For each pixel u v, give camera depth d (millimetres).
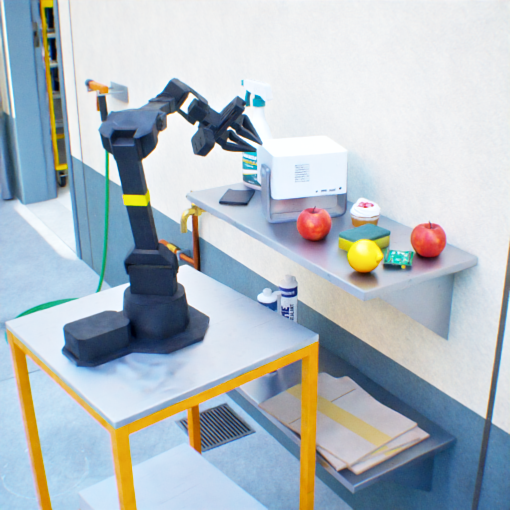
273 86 2017
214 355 1434
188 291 1695
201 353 1441
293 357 1479
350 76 1736
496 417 1569
